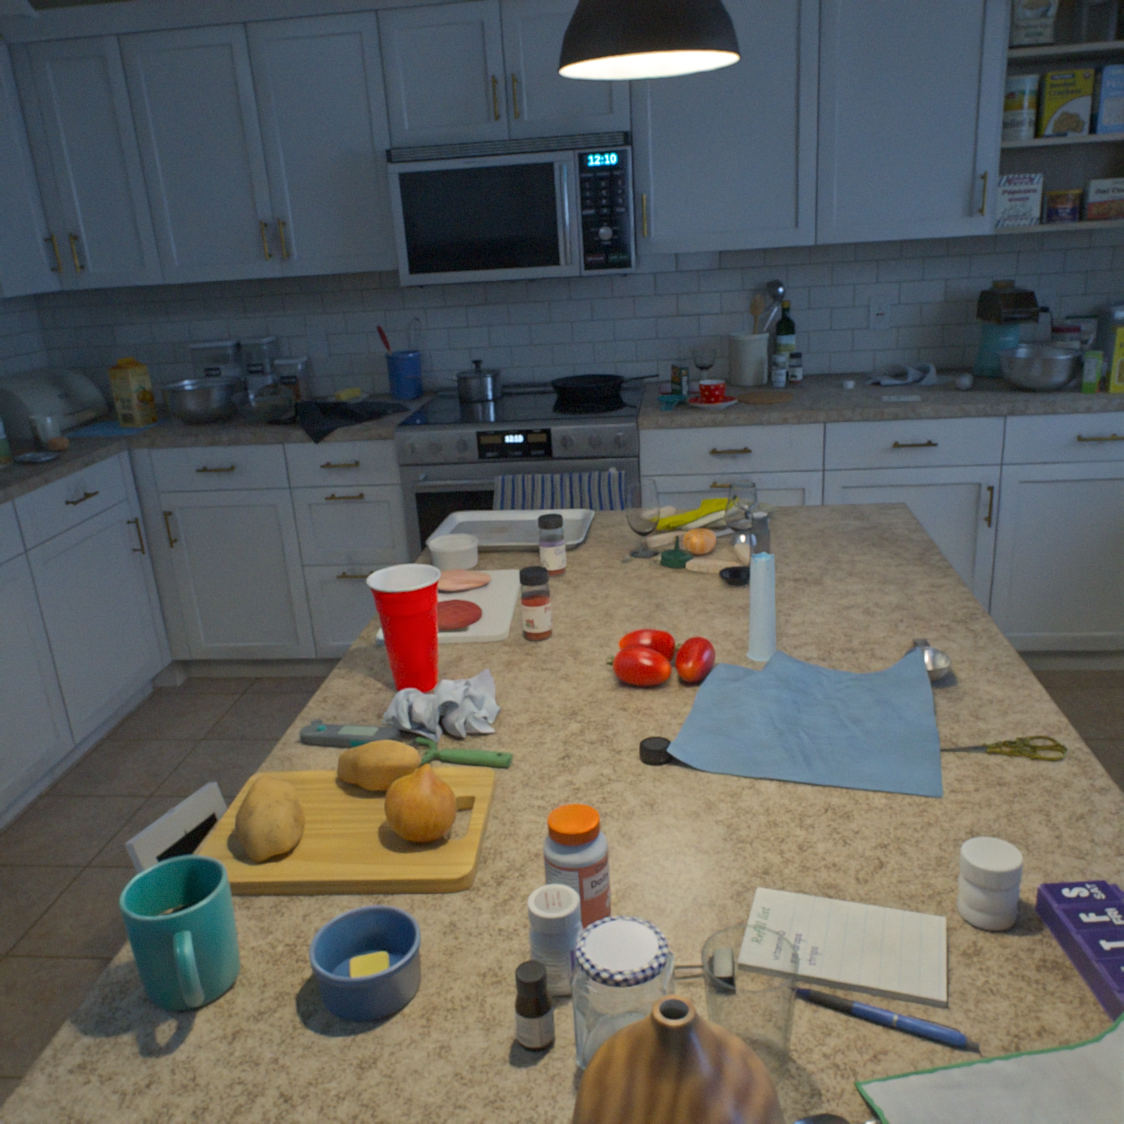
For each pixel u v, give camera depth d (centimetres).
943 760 110.8
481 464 314.2
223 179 327.6
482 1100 71.8
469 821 105.3
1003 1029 74.9
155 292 374.3
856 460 304.3
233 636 349.4
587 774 112.7
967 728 117.0
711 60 149.1
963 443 299.1
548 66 305.7
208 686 358.9
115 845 267.5
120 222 336.0
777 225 313.7
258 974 85.5
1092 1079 70.1
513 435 309.2
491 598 163.6
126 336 381.3
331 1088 73.6
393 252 328.6
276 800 99.2
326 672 360.3
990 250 337.9
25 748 276.5
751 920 86.9
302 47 311.6
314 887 94.9
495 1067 74.5
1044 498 302.7
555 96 308.3
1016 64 315.2
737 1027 76.7
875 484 306.1
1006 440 297.5
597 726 123.1
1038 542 307.4
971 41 291.2
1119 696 310.4
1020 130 305.1
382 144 317.8
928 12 290.0
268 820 97.2
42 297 379.8
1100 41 314.2
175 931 78.8
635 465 308.8
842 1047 74.3
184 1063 76.7
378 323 369.0
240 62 314.3
